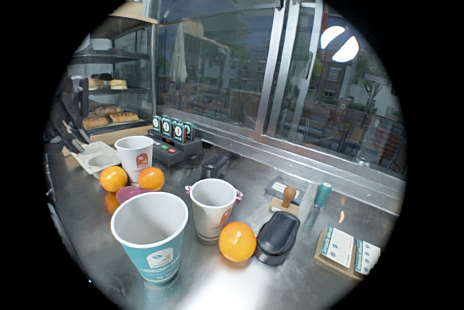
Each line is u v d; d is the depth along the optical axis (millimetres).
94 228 268
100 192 359
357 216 382
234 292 210
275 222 303
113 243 251
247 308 191
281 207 365
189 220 325
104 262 217
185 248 267
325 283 225
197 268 237
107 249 238
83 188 360
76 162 459
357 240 308
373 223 358
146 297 186
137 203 214
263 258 250
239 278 230
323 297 203
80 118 210
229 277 230
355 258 258
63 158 468
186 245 272
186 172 493
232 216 349
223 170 527
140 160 371
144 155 373
